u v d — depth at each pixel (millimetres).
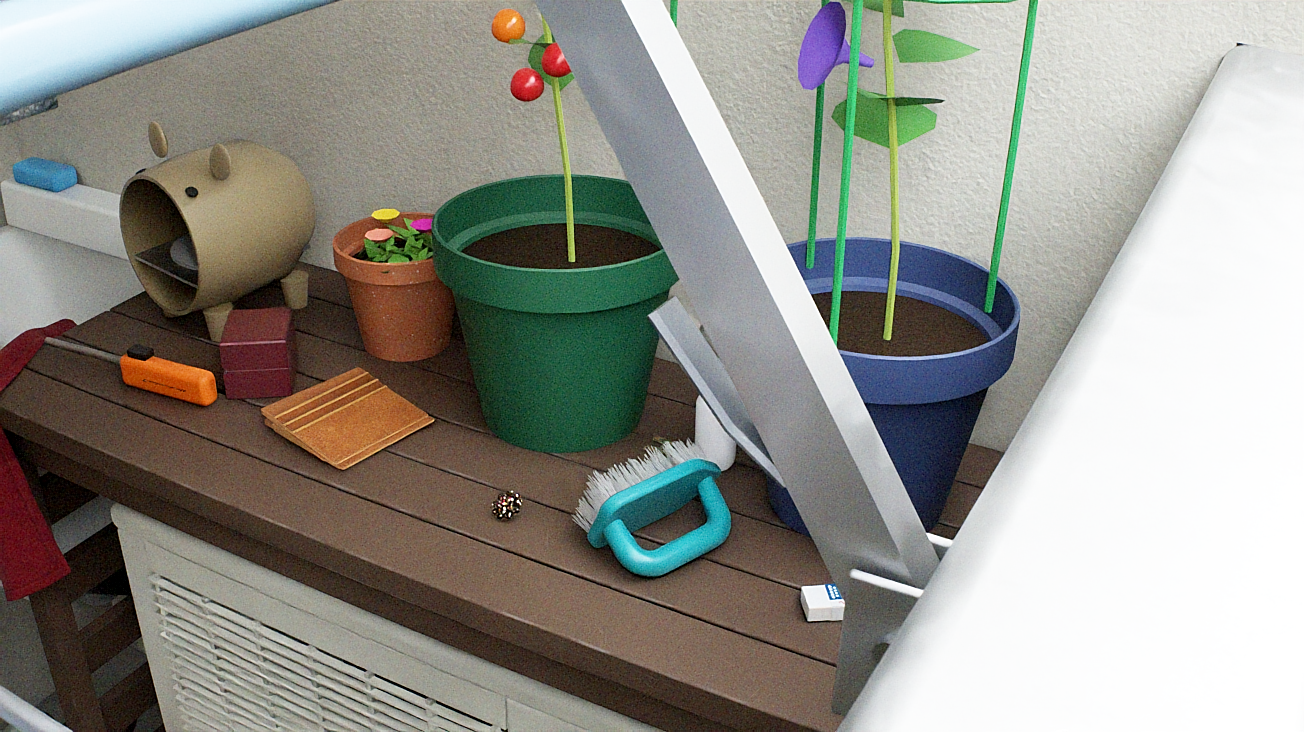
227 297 1214
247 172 1197
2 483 1148
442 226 1066
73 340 1234
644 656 859
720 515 964
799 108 1061
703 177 495
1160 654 317
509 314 996
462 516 992
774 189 1103
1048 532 363
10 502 1154
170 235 1277
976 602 336
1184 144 681
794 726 809
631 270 978
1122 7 904
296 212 1225
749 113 1084
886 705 304
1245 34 869
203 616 1186
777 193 1103
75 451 1080
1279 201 599
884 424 892
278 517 984
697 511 1004
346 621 1083
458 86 1214
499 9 1158
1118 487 383
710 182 494
